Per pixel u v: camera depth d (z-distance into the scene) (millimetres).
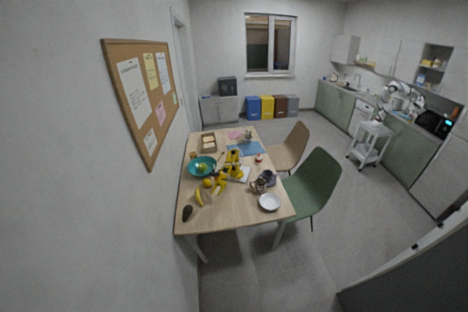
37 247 149
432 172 1345
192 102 2725
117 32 450
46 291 134
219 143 1582
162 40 1007
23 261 119
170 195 966
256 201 1014
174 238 870
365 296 677
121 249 388
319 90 3729
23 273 112
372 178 2047
